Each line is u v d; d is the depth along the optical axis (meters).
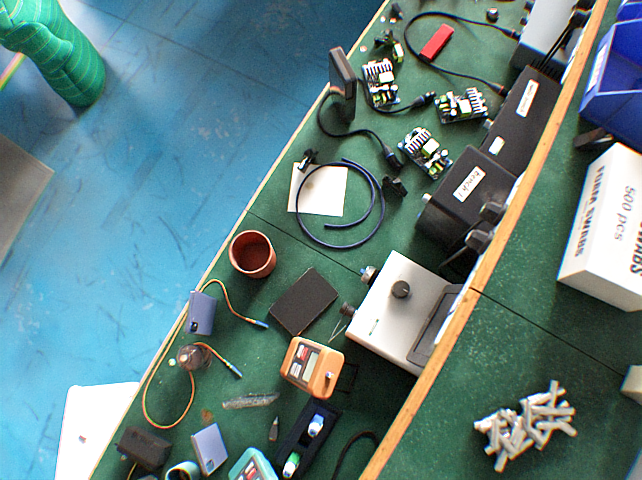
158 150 1.829
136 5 1.989
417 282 0.912
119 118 1.866
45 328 1.693
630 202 0.540
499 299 0.606
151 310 1.699
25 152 1.849
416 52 1.103
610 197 0.542
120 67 1.919
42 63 1.437
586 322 0.595
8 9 1.233
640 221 0.535
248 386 0.960
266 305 0.994
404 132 1.065
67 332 1.689
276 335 0.981
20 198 1.805
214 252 1.738
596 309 0.598
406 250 1.010
